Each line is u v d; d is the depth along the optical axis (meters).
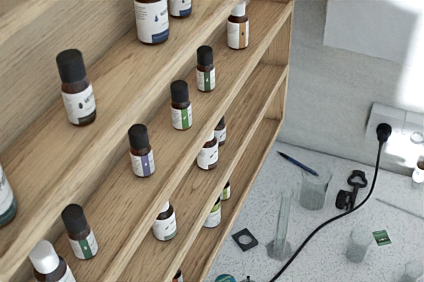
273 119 1.081
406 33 0.845
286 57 0.962
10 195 0.311
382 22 0.852
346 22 0.883
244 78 0.703
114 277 0.455
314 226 1.103
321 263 1.026
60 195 0.337
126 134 0.574
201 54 0.629
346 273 1.004
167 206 0.623
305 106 1.217
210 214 0.826
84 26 0.436
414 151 1.167
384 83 1.081
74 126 0.395
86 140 0.382
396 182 1.203
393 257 1.030
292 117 1.257
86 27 0.440
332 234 1.085
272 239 1.077
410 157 1.184
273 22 0.824
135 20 0.522
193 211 0.699
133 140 0.511
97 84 0.440
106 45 0.481
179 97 0.574
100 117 0.403
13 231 0.311
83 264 0.460
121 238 0.486
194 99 0.659
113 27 0.484
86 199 0.521
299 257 1.039
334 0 0.863
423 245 1.051
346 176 1.221
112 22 0.480
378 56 0.901
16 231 0.302
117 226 0.497
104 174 0.547
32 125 0.396
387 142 1.132
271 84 0.933
